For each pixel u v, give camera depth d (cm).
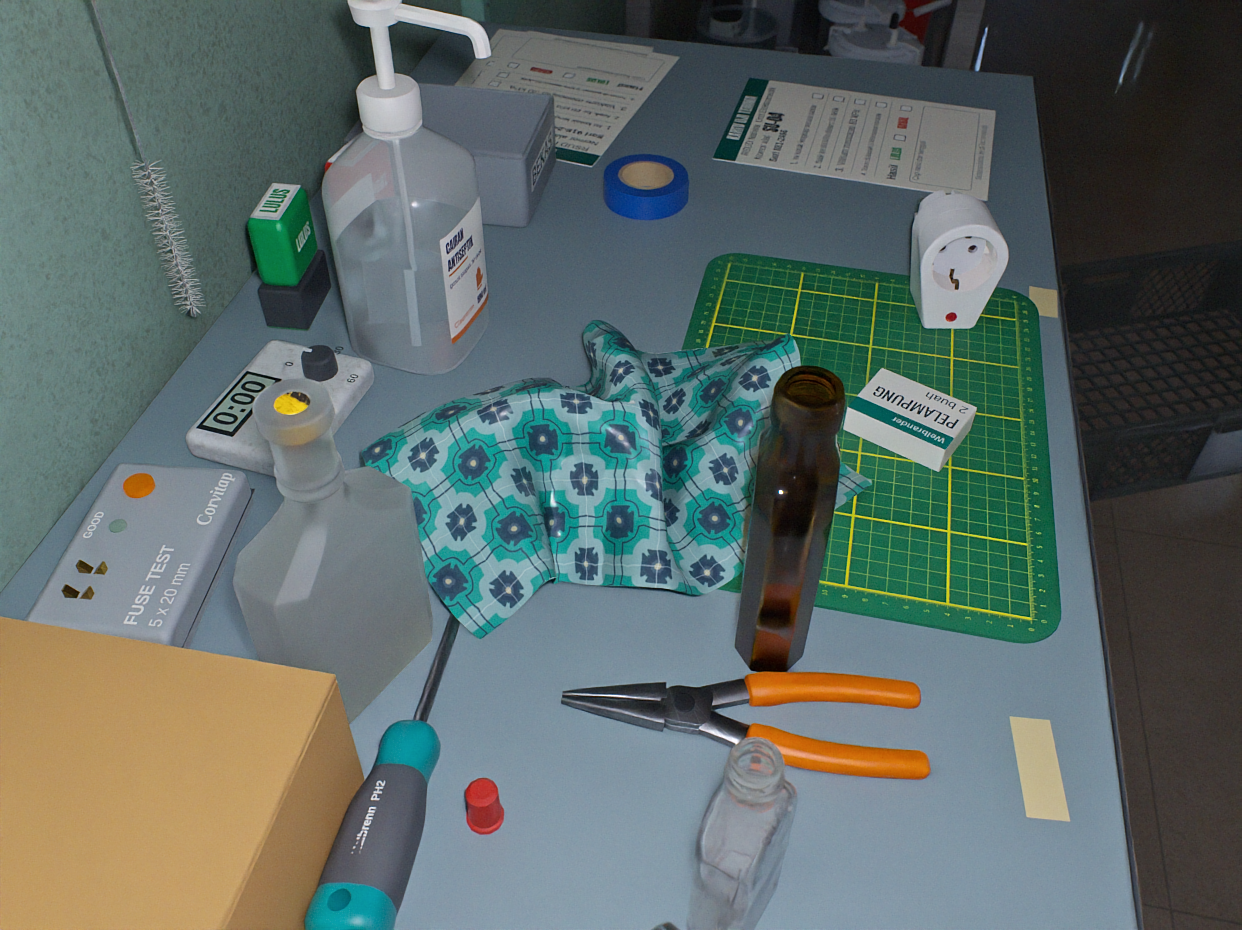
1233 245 198.3
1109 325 204.3
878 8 186.9
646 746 49.6
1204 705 146.3
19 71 53.3
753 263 76.6
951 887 45.1
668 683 52.0
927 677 52.4
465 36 103.1
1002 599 55.5
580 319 72.2
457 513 54.4
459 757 49.1
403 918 43.9
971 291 69.4
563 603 55.3
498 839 46.3
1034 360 69.3
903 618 54.6
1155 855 131.2
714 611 55.1
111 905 35.5
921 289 69.4
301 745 39.7
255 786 38.6
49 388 59.0
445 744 49.5
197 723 40.3
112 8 59.3
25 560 59.2
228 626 54.0
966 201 68.6
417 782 45.8
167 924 35.1
